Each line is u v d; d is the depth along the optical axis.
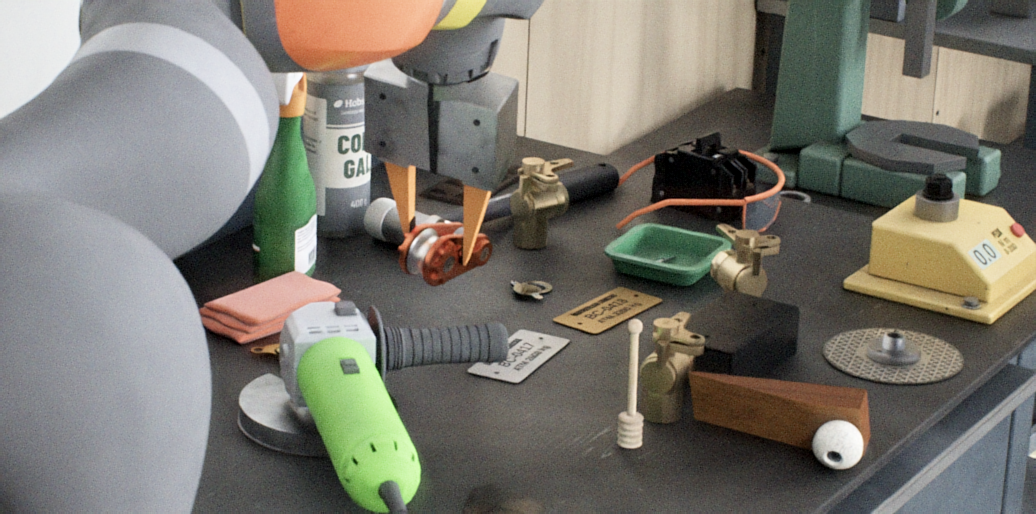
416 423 2.402
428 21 1.926
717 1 3.638
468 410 2.430
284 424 2.346
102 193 1.691
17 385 1.529
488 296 2.671
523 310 2.642
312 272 2.696
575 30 3.336
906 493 2.492
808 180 3.324
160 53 1.733
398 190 2.506
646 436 2.394
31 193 1.610
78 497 1.556
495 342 2.379
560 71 3.327
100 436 1.544
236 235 2.795
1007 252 2.717
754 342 2.485
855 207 3.285
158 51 1.734
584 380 2.498
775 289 2.713
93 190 1.687
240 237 2.790
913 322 2.649
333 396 2.233
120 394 1.543
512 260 2.759
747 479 2.324
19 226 1.560
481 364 2.517
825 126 3.339
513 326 2.606
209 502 2.250
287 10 1.871
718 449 2.375
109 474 1.555
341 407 2.212
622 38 3.440
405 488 2.144
